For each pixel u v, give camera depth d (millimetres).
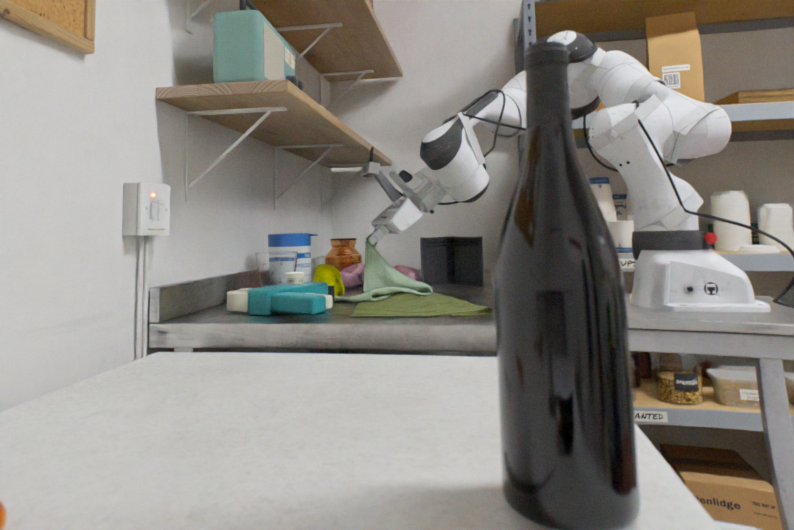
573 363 342
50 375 774
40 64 776
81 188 847
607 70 1292
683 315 986
